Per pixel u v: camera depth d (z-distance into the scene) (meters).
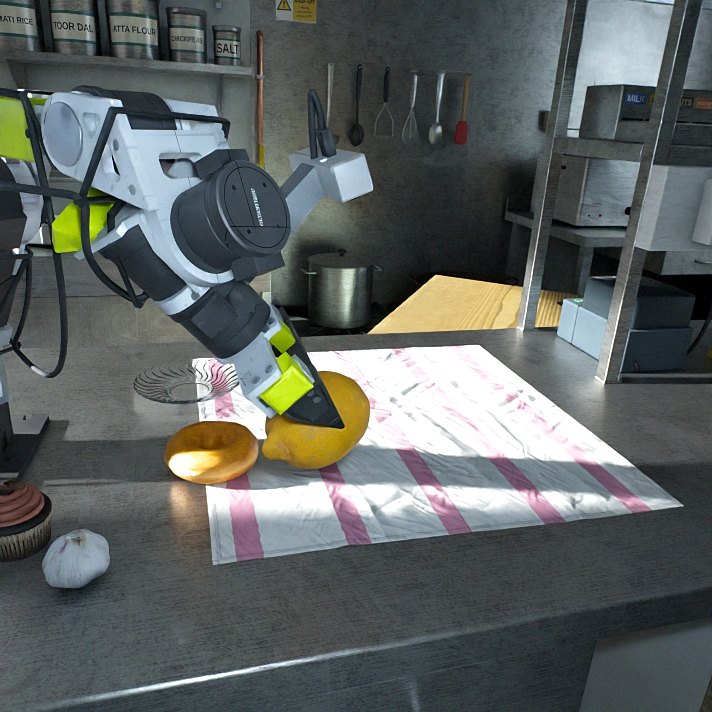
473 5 2.497
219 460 0.650
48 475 0.668
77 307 1.932
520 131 2.742
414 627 0.495
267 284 2.062
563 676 0.557
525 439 0.797
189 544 0.575
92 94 0.372
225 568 0.547
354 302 2.406
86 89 0.374
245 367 0.413
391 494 0.666
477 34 2.542
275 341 0.433
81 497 0.634
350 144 2.569
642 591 0.547
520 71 2.645
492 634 0.504
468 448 0.768
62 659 0.450
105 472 0.679
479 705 0.540
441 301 1.837
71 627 0.478
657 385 0.991
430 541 0.597
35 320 1.913
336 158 0.407
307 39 2.383
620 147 0.922
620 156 0.923
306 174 0.421
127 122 0.348
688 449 0.796
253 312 0.431
